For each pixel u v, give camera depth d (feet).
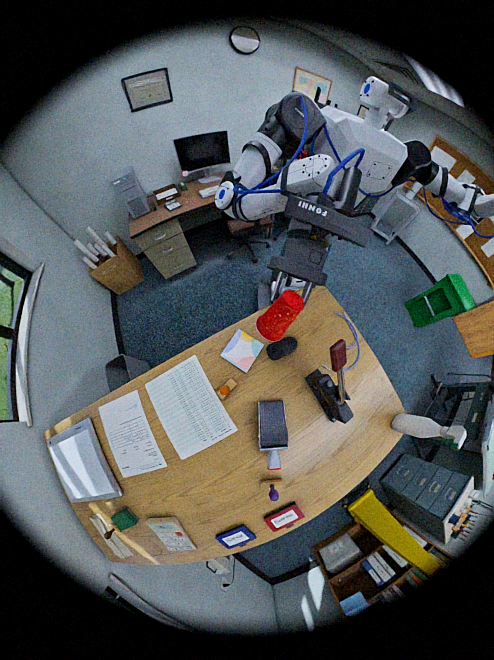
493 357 4.260
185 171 3.248
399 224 5.923
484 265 2.668
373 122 0.419
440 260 5.019
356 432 1.203
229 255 5.480
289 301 0.818
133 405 1.232
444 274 5.106
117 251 3.710
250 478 1.057
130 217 3.175
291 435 1.212
